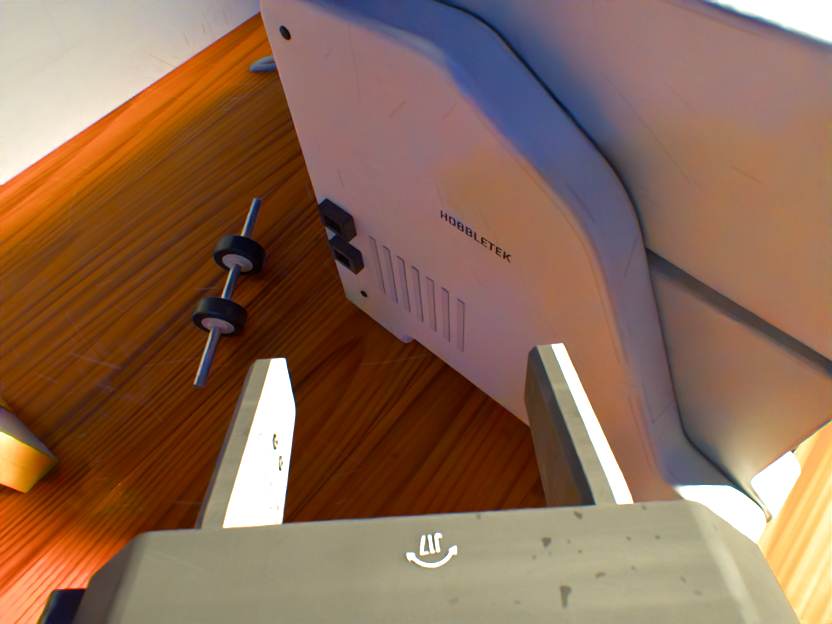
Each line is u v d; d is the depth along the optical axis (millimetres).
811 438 418
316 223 531
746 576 93
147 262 518
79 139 597
